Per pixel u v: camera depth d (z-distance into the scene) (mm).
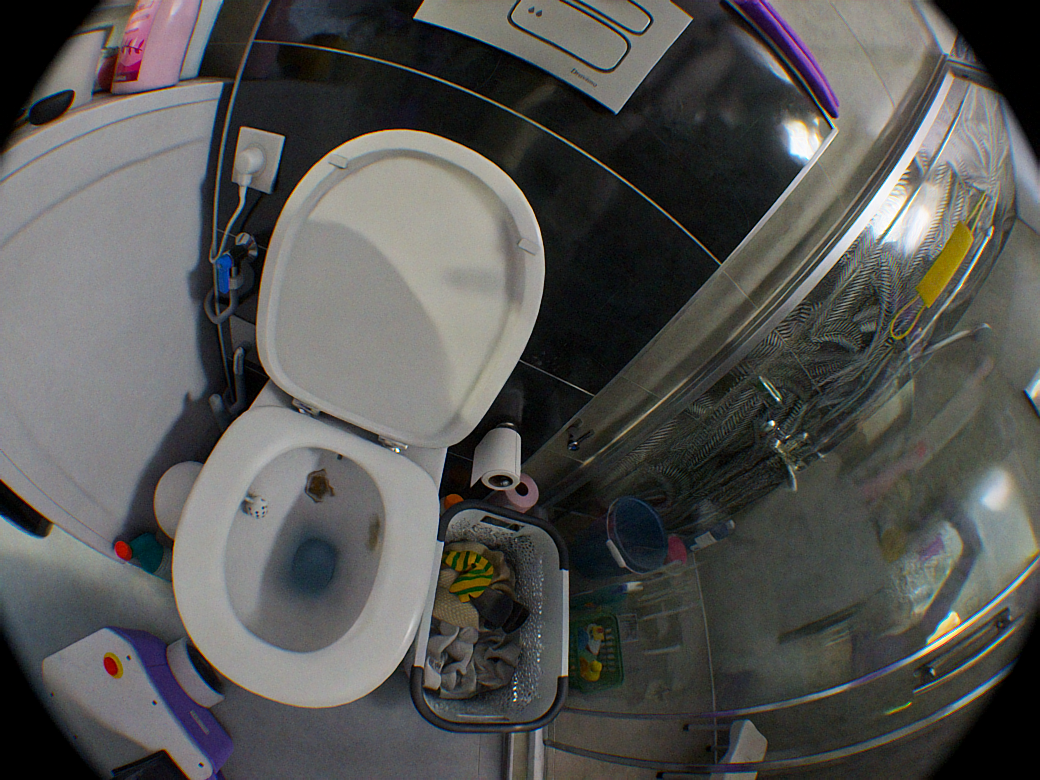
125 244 181
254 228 346
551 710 421
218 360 560
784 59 155
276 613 346
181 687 191
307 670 232
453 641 577
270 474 439
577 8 168
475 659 588
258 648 217
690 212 334
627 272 402
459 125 281
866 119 199
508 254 356
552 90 250
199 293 406
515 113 271
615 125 272
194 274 369
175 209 251
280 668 215
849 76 157
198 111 178
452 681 517
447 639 547
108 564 258
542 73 236
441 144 272
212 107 197
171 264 297
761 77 186
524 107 266
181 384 433
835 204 345
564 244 382
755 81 193
